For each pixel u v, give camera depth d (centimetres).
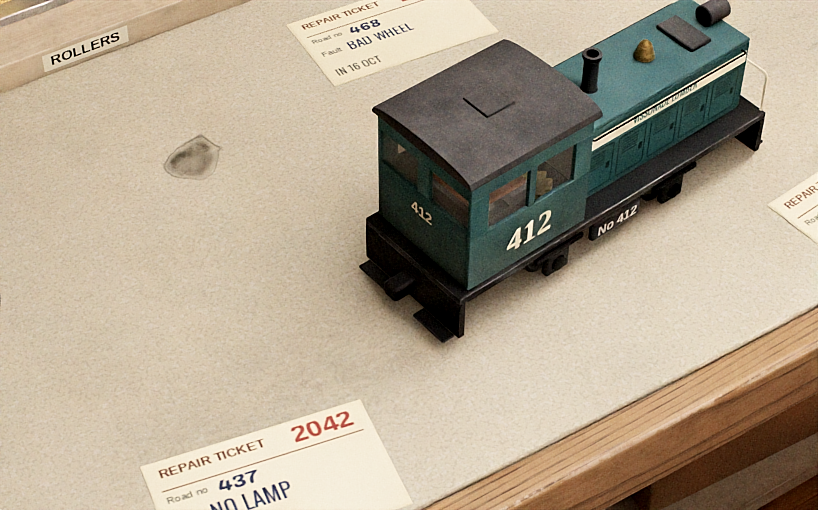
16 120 83.9
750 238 78.0
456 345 73.3
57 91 85.5
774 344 73.3
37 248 77.4
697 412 70.9
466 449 69.2
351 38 88.4
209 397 71.1
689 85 74.7
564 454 69.0
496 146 67.6
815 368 74.7
